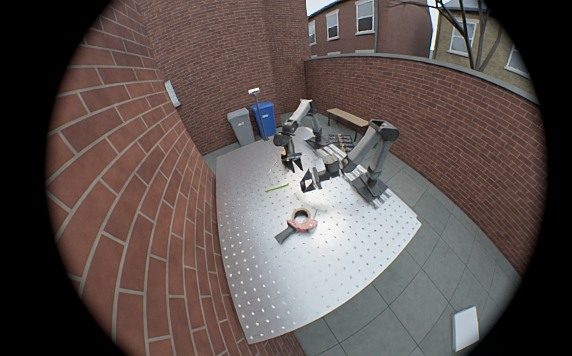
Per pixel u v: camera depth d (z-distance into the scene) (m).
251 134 2.836
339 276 0.426
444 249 0.854
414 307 0.566
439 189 1.474
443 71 0.813
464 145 0.929
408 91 1.451
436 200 1.362
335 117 3.562
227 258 0.511
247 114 2.460
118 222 0.133
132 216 0.183
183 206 0.457
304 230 0.604
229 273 0.456
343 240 0.544
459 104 0.818
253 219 0.676
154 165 0.340
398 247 0.457
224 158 1.163
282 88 3.878
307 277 0.441
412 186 1.649
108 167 0.137
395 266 0.944
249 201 0.770
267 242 0.575
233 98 2.559
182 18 0.941
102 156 0.120
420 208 1.353
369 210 0.637
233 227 0.642
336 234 0.572
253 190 0.834
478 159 0.769
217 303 0.312
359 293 0.844
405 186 1.677
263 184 0.865
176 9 0.753
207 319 0.216
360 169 0.834
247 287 0.413
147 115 0.324
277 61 3.210
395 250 0.451
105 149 0.130
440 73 0.864
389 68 1.526
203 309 0.235
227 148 3.090
